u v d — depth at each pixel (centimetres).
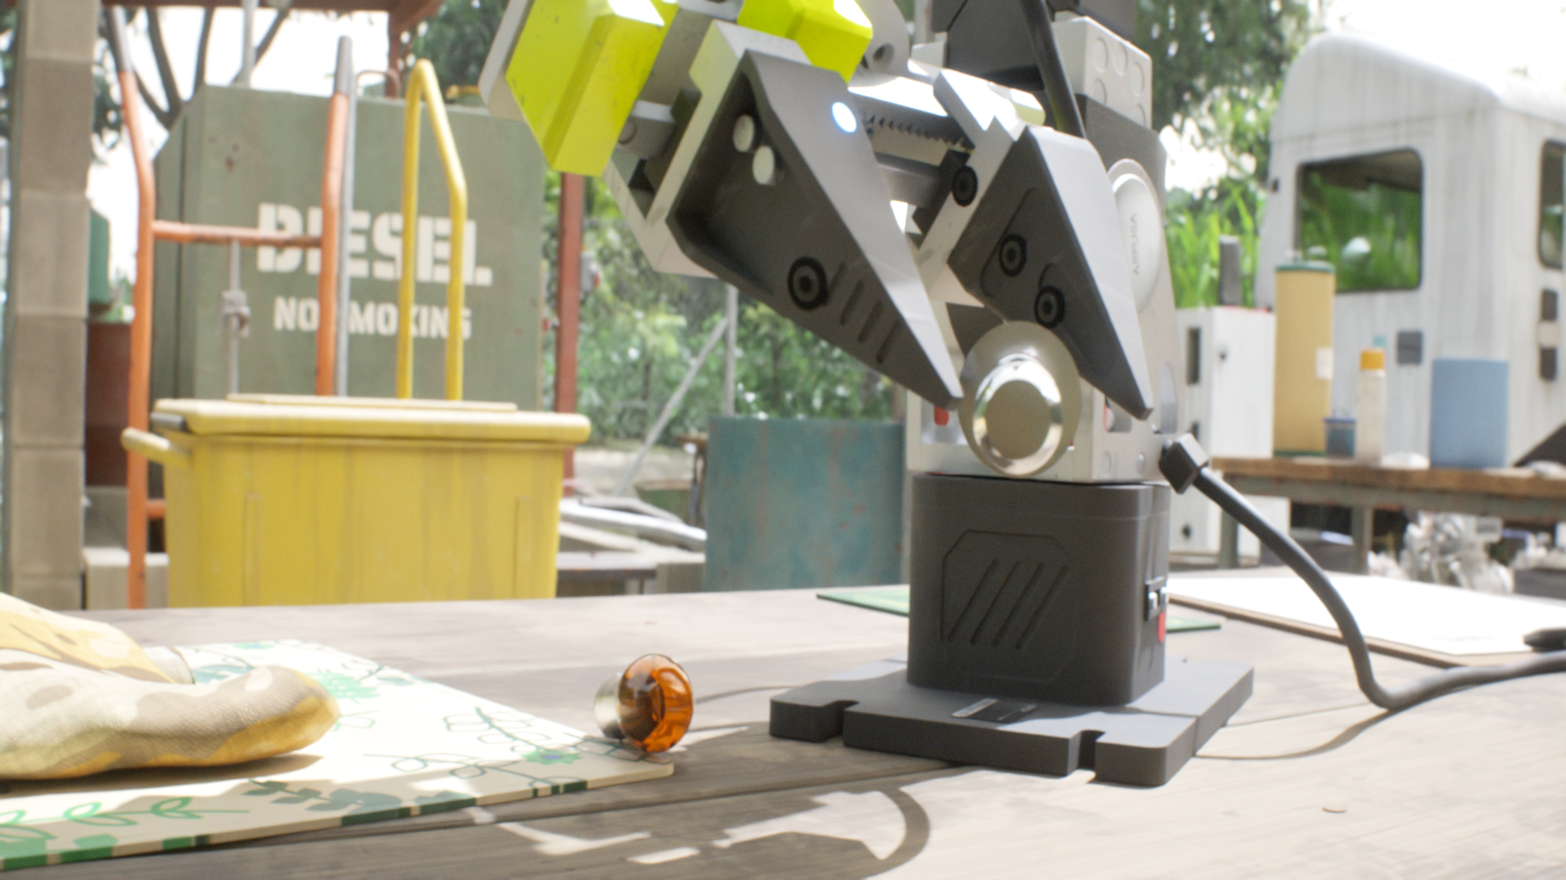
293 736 38.9
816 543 297.5
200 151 323.8
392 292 344.0
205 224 322.7
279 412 192.5
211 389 324.5
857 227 27.5
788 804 39.3
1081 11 48.3
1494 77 756.1
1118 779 42.6
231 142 324.9
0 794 34.3
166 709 36.8
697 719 49.8
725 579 309.0
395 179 343.5
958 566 50.1
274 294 330.7
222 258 324.8
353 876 31.4
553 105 28.0
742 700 53.5
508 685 54.3
